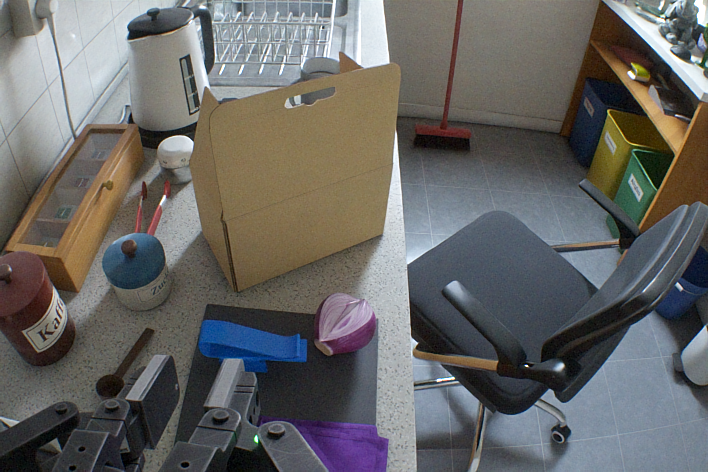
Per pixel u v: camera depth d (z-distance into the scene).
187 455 0.119
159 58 0.748
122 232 0.707
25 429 0.125
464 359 0.978
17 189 0.673
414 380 1.555
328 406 0.539
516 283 1.195
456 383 1.401
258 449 0.137
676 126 1.644
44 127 0.739
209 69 0.934
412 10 2.181
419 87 2.487
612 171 2.060
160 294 0.613
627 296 0.698
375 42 1.195
